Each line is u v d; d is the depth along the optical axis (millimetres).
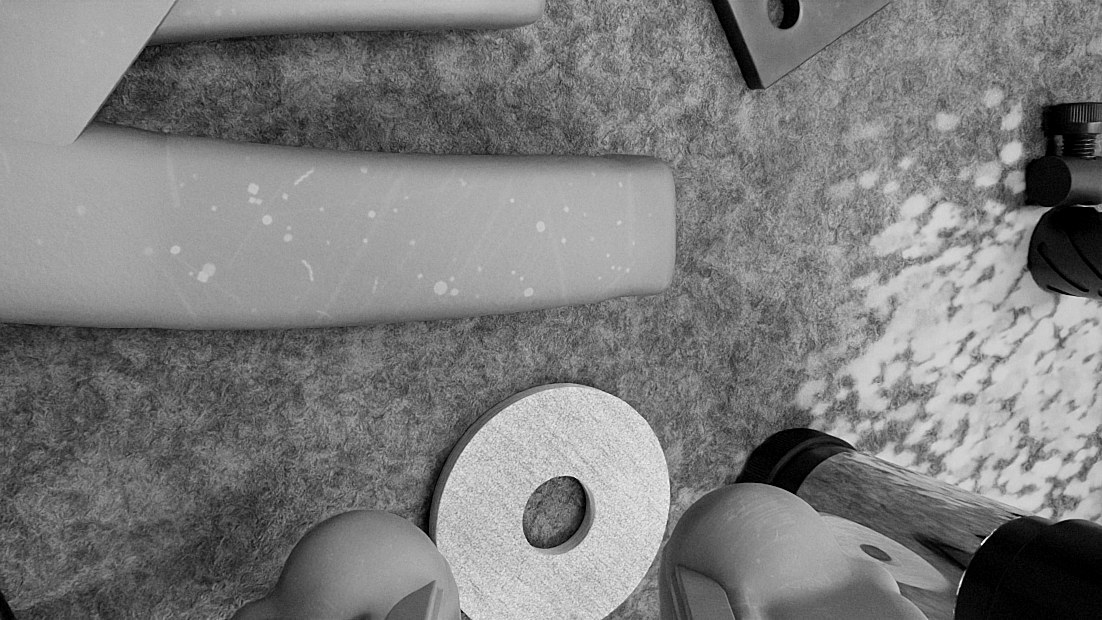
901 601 136
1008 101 266
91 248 149
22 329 171
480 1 172
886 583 145
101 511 181
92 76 146
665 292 227
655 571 237
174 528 187
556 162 181
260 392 191
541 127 208
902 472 219
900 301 259
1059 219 271
